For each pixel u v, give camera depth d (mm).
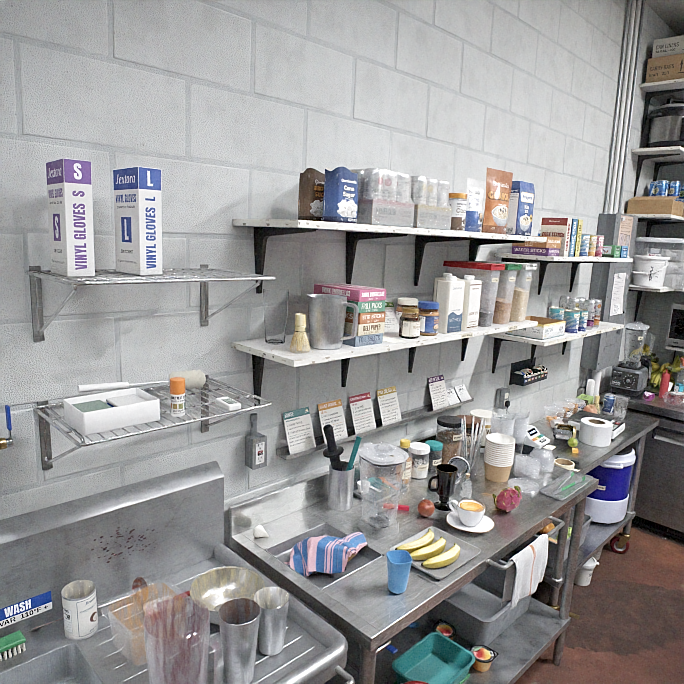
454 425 2319
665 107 3507
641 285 3610
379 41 1881
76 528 1360
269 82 1604
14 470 1293
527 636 2287
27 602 1302
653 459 3578
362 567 1612
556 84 2775
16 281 1231
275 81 1618
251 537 1742
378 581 1546
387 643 1493
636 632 2676
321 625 1347
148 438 1525
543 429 2999
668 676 2394
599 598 2937
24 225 1223
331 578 1616
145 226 1222
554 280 3117
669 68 3412
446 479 1947
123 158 1350
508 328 2221
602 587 3035
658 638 2637
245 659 1169
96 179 1316
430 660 2114
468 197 1988
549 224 2550
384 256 2082
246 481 1797
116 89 1311
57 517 1339
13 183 1194
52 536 1321
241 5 1500
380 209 1605
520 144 2626
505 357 2862
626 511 3325
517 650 2204
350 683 1216
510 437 2264
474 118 2334
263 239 1648
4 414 1258
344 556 1585
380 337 1727
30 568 1295
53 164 1132
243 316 1679
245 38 1526
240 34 1513
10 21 1135
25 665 1218
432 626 2329
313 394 1941
